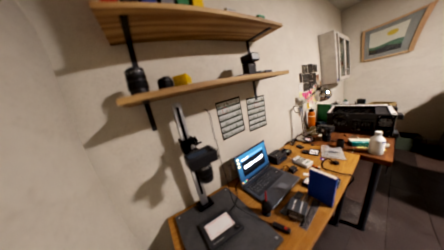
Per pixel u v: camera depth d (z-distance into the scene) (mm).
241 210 580
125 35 405
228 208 608
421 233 761
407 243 728
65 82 387
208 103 692
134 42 477
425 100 1382
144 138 555
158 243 644
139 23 370
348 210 977
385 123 784
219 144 763
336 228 882
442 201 905
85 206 337
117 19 318
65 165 316
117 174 515
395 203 925
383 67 1546
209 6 618
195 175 593
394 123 759
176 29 469
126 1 286
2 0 283
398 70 1456
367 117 855
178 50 577
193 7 374
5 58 236
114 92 476
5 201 175
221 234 477
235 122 801
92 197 389
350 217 921
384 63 1528
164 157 611
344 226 876
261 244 415
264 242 419
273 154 919
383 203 944
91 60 419
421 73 1354
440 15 1236
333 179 446
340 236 825
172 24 428
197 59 629
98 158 473
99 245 323
